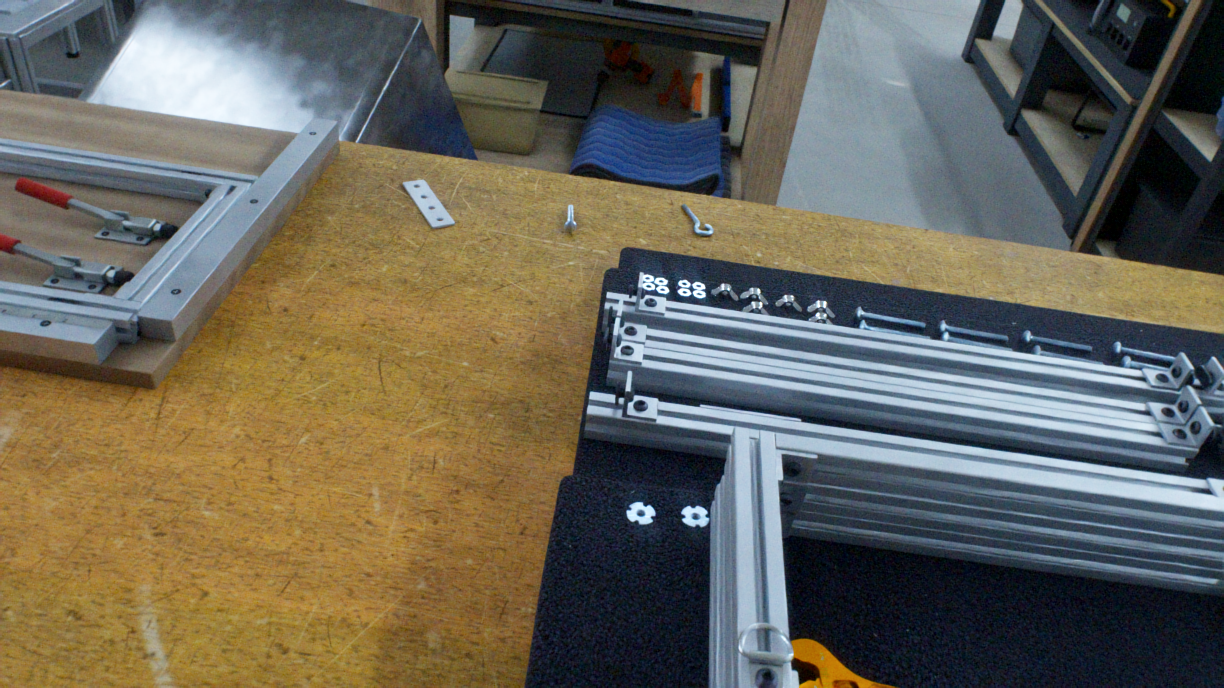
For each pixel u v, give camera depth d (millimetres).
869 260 1019
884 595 557
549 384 787
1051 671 527
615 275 847
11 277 787
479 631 586
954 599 561
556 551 555
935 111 3853
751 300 841
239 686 537
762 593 464
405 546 632
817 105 3744
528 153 2640
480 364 797
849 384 717
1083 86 3867
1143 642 551
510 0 2741
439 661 566
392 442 710
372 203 989
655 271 904
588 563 551
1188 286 1061
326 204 977
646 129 2754
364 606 590
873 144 3498
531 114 2553
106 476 649
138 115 1050
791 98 2318
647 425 657
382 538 636
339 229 941
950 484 557
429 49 1598
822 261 1005
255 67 1527
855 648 524
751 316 776
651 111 3185
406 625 583
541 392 777
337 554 620
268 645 560
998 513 557
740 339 776
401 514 654
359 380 762
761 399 715
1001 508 556
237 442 690
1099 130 3524
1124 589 584
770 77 2333
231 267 828
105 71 1550
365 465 688
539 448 724
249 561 607
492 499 676
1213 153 2367
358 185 1017
